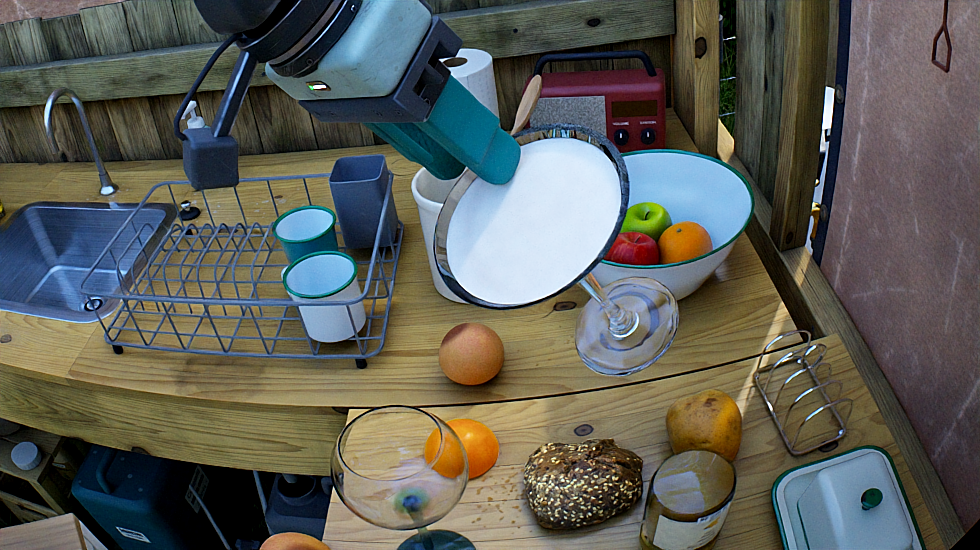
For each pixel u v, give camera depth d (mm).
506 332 745
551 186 357
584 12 1159
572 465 495
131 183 1244
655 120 1042
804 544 353
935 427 414
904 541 272
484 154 356
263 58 311
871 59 628
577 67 1232
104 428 726
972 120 433
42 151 1372
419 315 800
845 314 653
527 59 1234
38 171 1329
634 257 736
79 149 1361
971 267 414
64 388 707
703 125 1090
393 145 390
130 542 1002
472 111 355
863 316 625
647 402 589
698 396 512
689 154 863
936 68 494
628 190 318
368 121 345
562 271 311
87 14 1264
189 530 1039
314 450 691
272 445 695
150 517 947
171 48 1256
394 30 310
